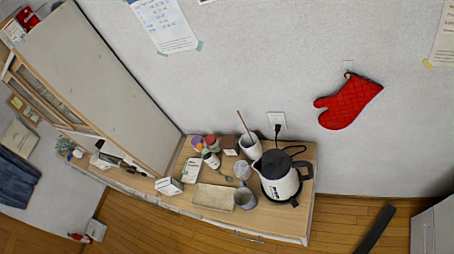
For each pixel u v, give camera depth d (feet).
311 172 2.250
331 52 1.716
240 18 1.717
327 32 1.571
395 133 2.280
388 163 2.902
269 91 2.398
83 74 2.133
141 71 2.763
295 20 1.581
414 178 3.060
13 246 3.635
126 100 2.784
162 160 3.500
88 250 6.008
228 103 2.824
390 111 2.021
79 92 2.099
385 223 3.747
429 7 1.030
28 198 4.438
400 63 1.519
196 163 3.329
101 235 6.156
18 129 4.287
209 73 2.432
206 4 1.679
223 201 2.841
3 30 1.465
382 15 1.265
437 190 3.205
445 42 1.153
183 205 3.022
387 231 3.748
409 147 2.404
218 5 1.661
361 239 3.909
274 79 2.218
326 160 3.378
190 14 1.806
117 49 2.492
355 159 3.088
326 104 2.141
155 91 3.096
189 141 3.819
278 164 2.164
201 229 5.474
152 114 3.280
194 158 3.406
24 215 4.253
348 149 2.908
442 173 2.645
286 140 3.195
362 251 3.599
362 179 3.636
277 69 2.089
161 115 3.478
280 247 4.511
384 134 2.369
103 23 2.140
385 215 3.855
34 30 1.489
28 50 1.465
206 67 2.360
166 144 3.601
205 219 4.125
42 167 5.117
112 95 2.557
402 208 3.894
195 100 2.990
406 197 3.848
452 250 1.728
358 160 3.088
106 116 2.478
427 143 2.201
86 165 4.661
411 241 3.209
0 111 3.825
